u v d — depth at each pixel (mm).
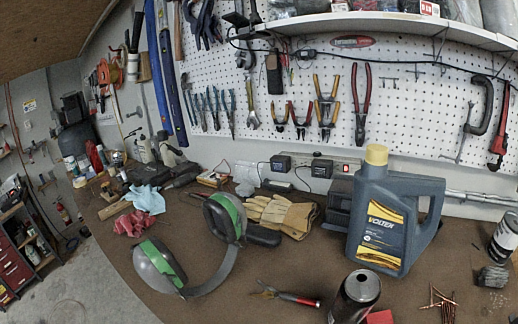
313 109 572
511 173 260
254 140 767
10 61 465
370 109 483
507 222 212
